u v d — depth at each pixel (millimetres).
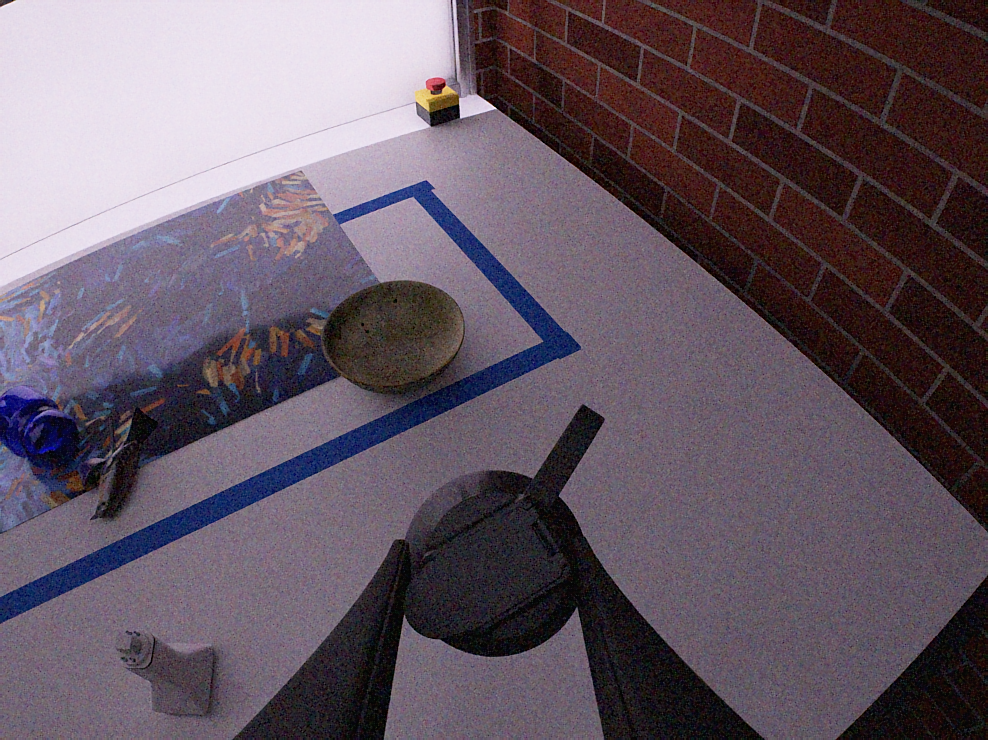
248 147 1140
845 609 572
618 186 1197
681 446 706
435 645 566
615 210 1002
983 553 598
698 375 774
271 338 824
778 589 591
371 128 1200
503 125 1194
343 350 767
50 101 864
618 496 667
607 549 627
